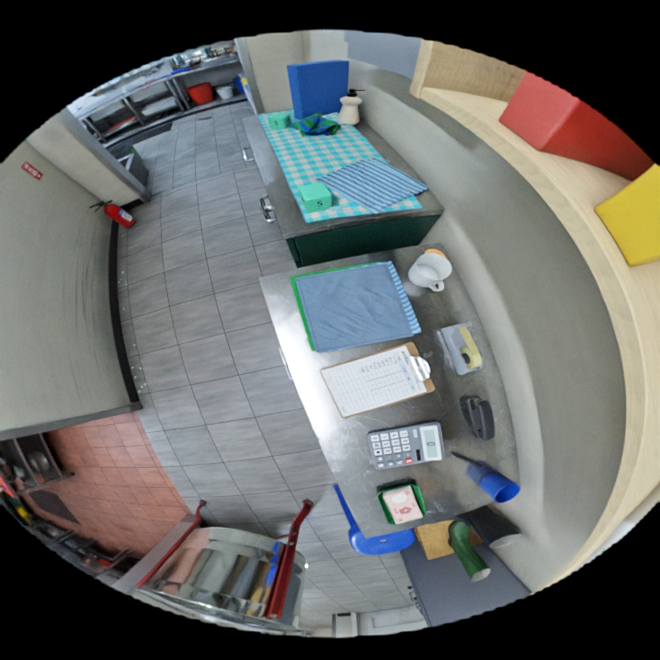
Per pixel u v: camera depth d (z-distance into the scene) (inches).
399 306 24.26
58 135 16.54
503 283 18.93
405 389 23.31
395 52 5.31
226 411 51.87
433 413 23.06
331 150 22.73
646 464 2.65
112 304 53.10
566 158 3.89
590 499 10.13
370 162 22.19
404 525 21.14
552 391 16.37
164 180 61.51
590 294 10.92
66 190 34.76
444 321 24.29
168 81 40.34
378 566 44.42
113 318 52.40
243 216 58.35
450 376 23.54
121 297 55.89
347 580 43.29
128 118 62.37
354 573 43.97
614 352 10.03
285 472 49.80
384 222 22.62
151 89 42.09
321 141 22.95
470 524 24.89
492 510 28.88
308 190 19.24
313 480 49.47
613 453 9.46
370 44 5.12
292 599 16.96
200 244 57.42
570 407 14.42
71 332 38.14
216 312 54.90
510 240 15.89
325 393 23.49
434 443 21.48
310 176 22.11
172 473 49.57
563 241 11.31
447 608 11.11
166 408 51.97
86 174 37.16
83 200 42.28
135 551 43.55
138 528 46.01
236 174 60.78
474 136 12.13
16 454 31.87
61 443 50.04
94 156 32.45
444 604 13.02
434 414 23.05
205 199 59.57
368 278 24.67
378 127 22.66
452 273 24.98
